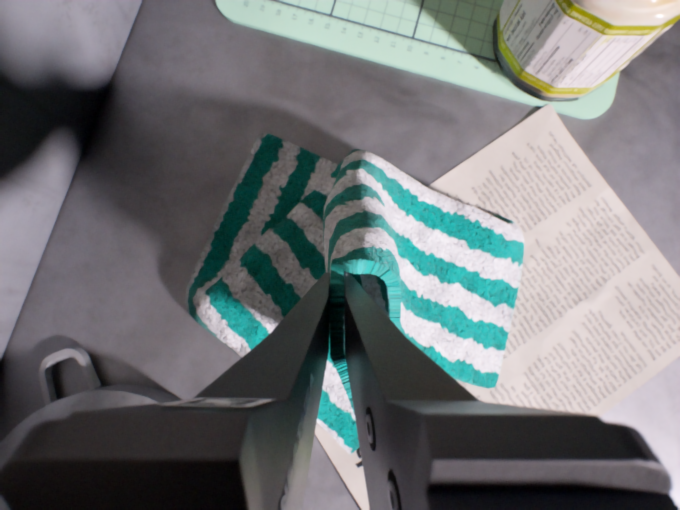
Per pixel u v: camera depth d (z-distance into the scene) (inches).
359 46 9.67
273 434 2.52
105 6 8.80
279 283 8.24
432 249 8.32
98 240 9.22
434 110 9.59
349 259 4.72
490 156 9.44
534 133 9.50
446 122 9.56
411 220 8.17
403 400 2.84
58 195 9.07
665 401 8.82
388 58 9.63
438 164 9.44
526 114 9.58
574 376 8.81
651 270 9.13
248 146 9.48
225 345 8.95
